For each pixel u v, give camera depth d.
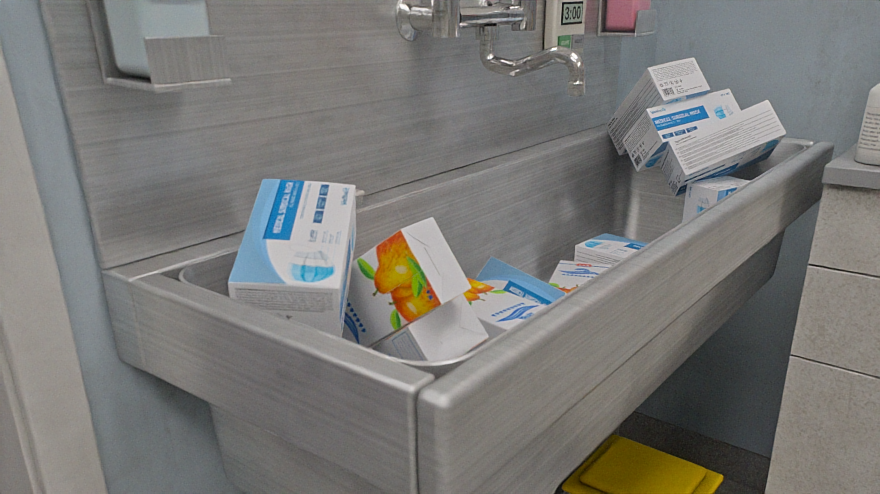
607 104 1.541
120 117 0.726
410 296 0.791
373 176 1.024
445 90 1.107
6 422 0.749
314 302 0.696
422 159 1.100
